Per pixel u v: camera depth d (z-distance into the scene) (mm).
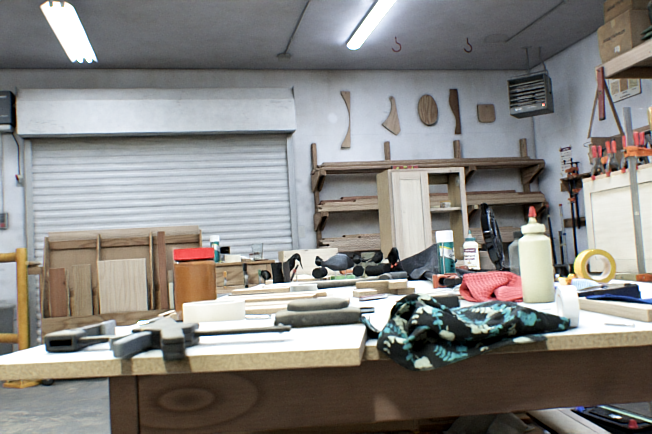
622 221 2946
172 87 6419
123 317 5087
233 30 5468
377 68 6840
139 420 852
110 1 4729
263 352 690
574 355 878
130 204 6219
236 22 5290
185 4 4864
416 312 832
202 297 1310
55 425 3644
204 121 6160
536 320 827
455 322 805
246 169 6483
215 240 4332
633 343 812
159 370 700
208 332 771
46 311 5094
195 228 5566
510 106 6368
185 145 6380
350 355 681
